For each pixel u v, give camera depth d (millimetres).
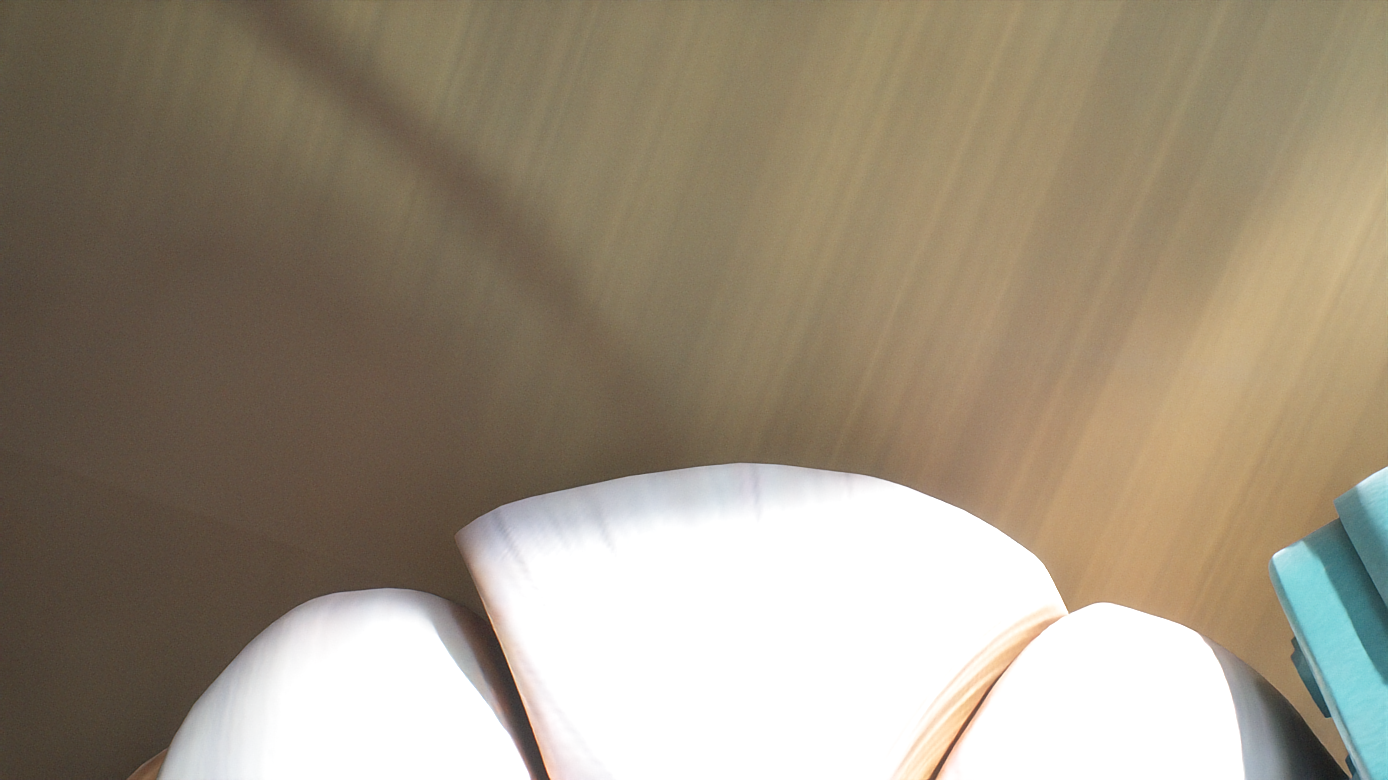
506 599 83
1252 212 96
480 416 97
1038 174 95
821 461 99
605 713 80
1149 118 94
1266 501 100
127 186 94
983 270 96
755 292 96
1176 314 97
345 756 80
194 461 98
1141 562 101
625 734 79
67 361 96
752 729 79
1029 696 85
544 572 83
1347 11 93
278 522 99
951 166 95
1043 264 96
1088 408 98
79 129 93
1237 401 99
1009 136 94
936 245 96
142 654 101
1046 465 99
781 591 82
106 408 97
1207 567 101
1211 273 97
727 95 93
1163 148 95
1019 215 95
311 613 88
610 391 98
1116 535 101
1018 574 87
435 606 89
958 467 99
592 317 97
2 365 96
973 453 99
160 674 101
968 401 98
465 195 94
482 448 98
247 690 85
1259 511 100
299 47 92
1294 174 95
